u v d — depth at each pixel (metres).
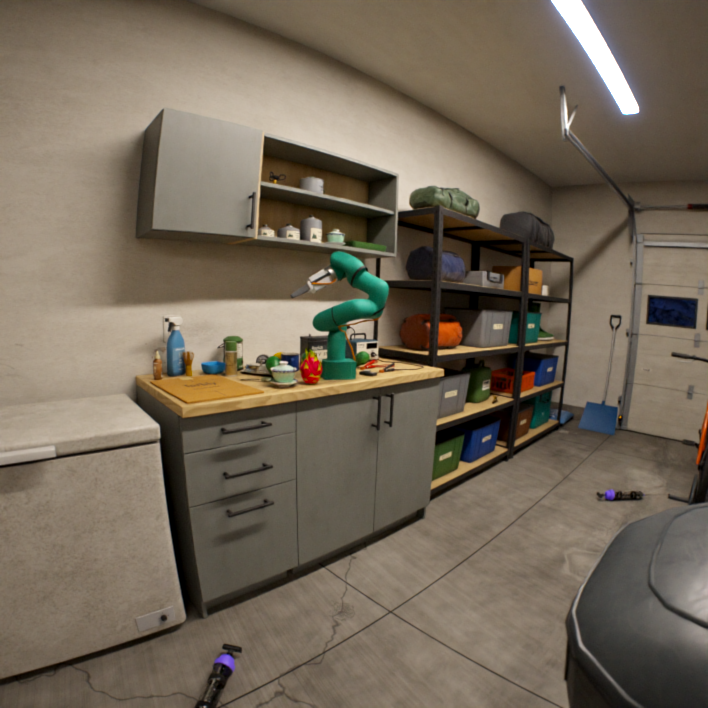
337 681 1.163
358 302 1.601
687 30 1.337
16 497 0.913
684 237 3.427
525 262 3.059
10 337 1.295
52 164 1.299
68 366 1.477
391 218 2.356
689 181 3.329
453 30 1.788
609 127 2.648
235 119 1.822
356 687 1.139
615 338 4.132
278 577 1.710
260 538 1.539
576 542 2.011
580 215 4.277
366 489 1.930
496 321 2.946
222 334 1.970
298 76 2.015
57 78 1.220
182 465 1.308
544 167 3.843
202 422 1.325
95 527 1.087
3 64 1.055
